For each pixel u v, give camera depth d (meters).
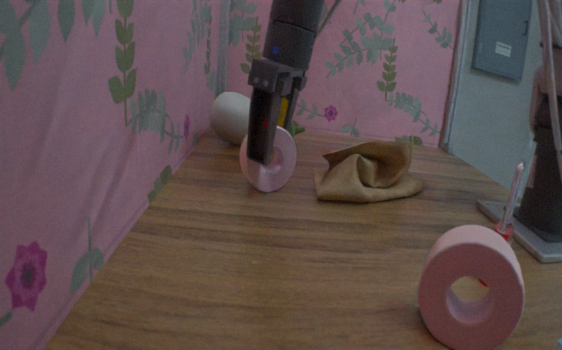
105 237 0.212
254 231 0.286
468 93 1.443
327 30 0.638
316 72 0.663
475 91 1.440
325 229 0.303
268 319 0.189
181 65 0.381
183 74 0.394
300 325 0.187
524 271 0.252
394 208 0.365
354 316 0.197
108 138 0.210
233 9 0.619
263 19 0.628
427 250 0.281
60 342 0.141
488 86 1.432
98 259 0.201
